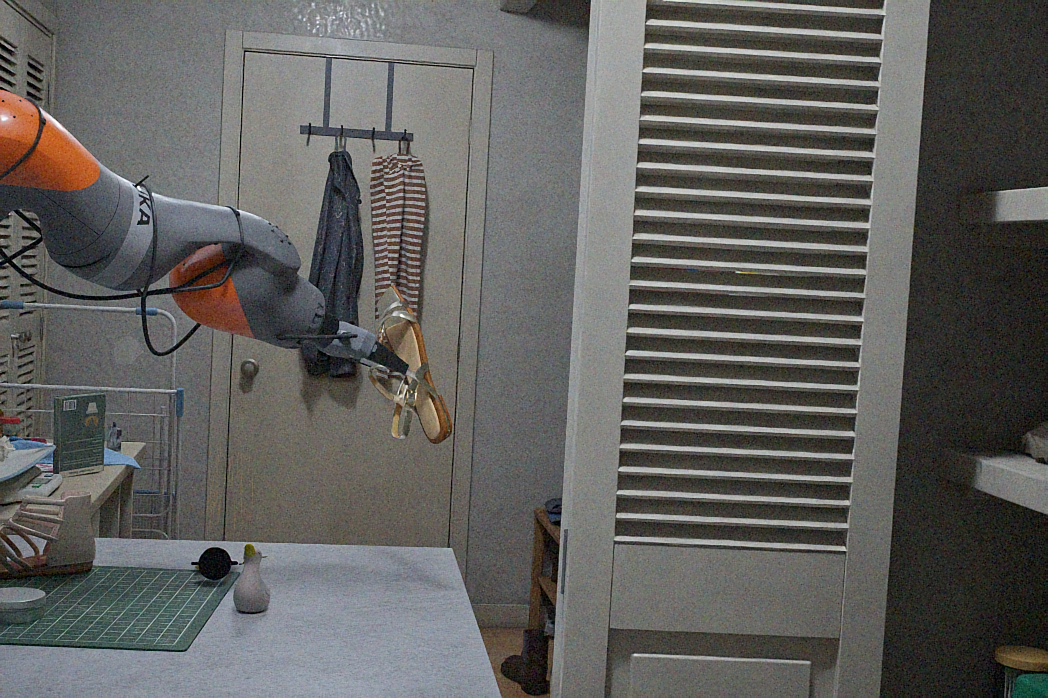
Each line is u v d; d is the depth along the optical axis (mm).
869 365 1569
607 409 1559
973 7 1712
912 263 1724
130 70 4743
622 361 1556
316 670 1744
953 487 1754
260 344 4884
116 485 3194
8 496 2751
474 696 1675
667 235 1556
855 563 1584
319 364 4853
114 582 2123
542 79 4955
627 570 1574
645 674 1587
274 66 4823
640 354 1558
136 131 4760
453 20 4893
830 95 1567
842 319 1565
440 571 2333
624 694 1593
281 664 1761
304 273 4889
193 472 4871
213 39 4776
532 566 5029
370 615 2024
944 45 1710
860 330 1573
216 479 4873
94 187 1639
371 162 4896
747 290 1558
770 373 1582
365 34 4851
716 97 1545
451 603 2121
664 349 1568
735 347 1579
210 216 1774
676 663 1587
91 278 1712
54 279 4755
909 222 1560
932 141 1717
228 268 1799
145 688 1636
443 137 4927
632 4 1531
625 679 1592
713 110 1564
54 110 4665
